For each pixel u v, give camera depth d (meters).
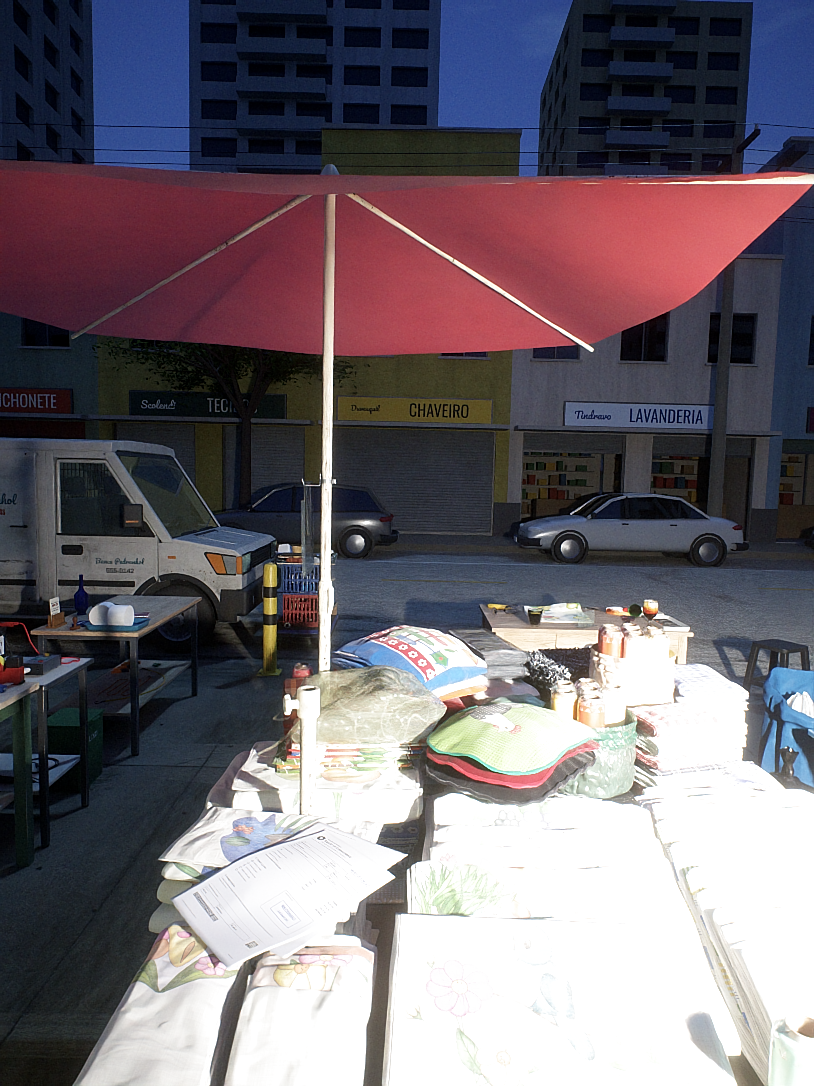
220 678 5.577
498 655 2.294
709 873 1.353
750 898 1.288
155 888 2.740
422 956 1.038
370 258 2.166
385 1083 0.865
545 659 2.395
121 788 3.598
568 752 1.529
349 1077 0.852
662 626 4.218
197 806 3.423
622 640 2.080
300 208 1.939
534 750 1.476
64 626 4.040
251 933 1.054
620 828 1.416
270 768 1.640
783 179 1.249
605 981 1.004
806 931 1.194
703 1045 0.916
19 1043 1.985
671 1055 0.903
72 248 1.911
